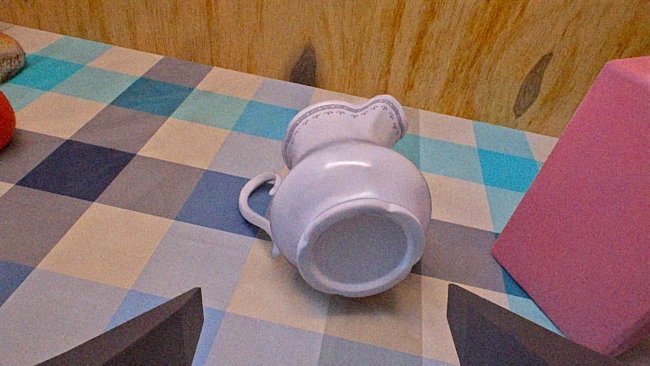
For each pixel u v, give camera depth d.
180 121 0.309
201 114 0.320
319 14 0.336
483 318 0.086
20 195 0.234
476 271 0.239
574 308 0.204
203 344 0.185
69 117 0.294
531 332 0.078
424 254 0.243
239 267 0.218
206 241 0.228
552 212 0.205
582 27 0.310
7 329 0.178
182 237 0.228
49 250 0.210
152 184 0.255
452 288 0.104
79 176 0.252
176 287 0.204
